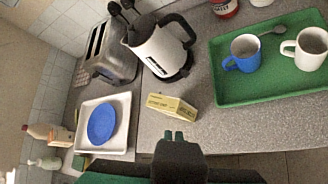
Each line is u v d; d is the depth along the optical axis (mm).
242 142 446
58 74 1007
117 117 726
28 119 815
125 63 689
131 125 673
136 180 103
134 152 621
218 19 624
